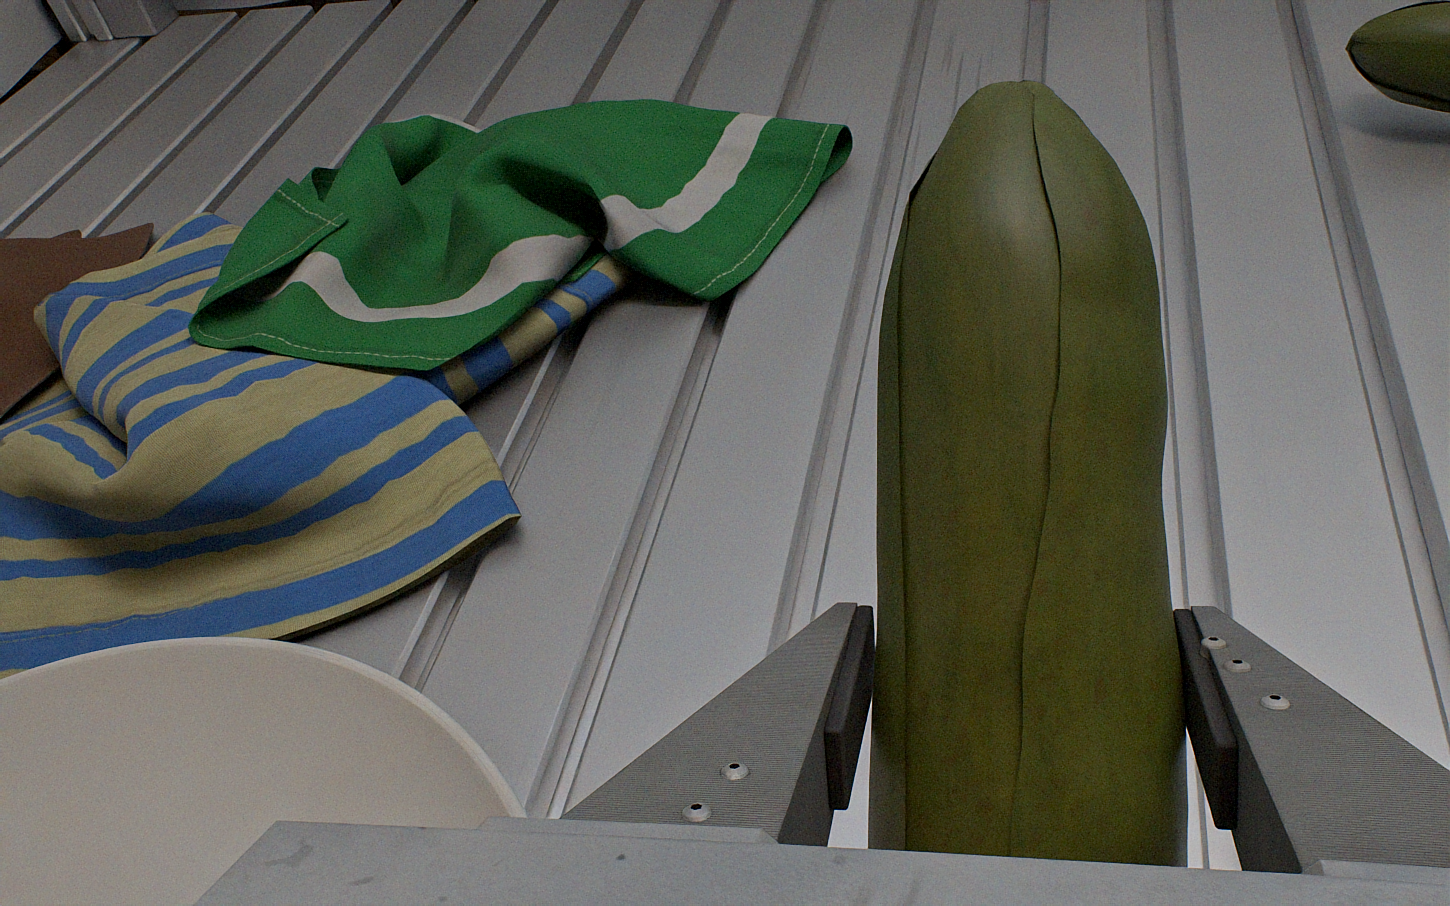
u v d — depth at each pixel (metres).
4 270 0.519
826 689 0.130
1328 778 0.105
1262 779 0.106
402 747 0.295
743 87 0.550
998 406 0.134
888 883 0.073
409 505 0.372
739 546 0.346
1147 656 0.131
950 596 0.133
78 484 0.357
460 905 0.075
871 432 0.371
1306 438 0.340
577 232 0.440
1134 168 0.449
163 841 0.300
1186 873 0.072
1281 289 0.387
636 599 0.339
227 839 0.298
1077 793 0.126
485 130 0.514
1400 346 0.359
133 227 0.552
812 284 0.432
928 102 0.511
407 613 0.350
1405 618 0.293
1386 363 0.363
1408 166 0.422
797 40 0.575
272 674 0.316
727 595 0.334
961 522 0.134
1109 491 0.133
